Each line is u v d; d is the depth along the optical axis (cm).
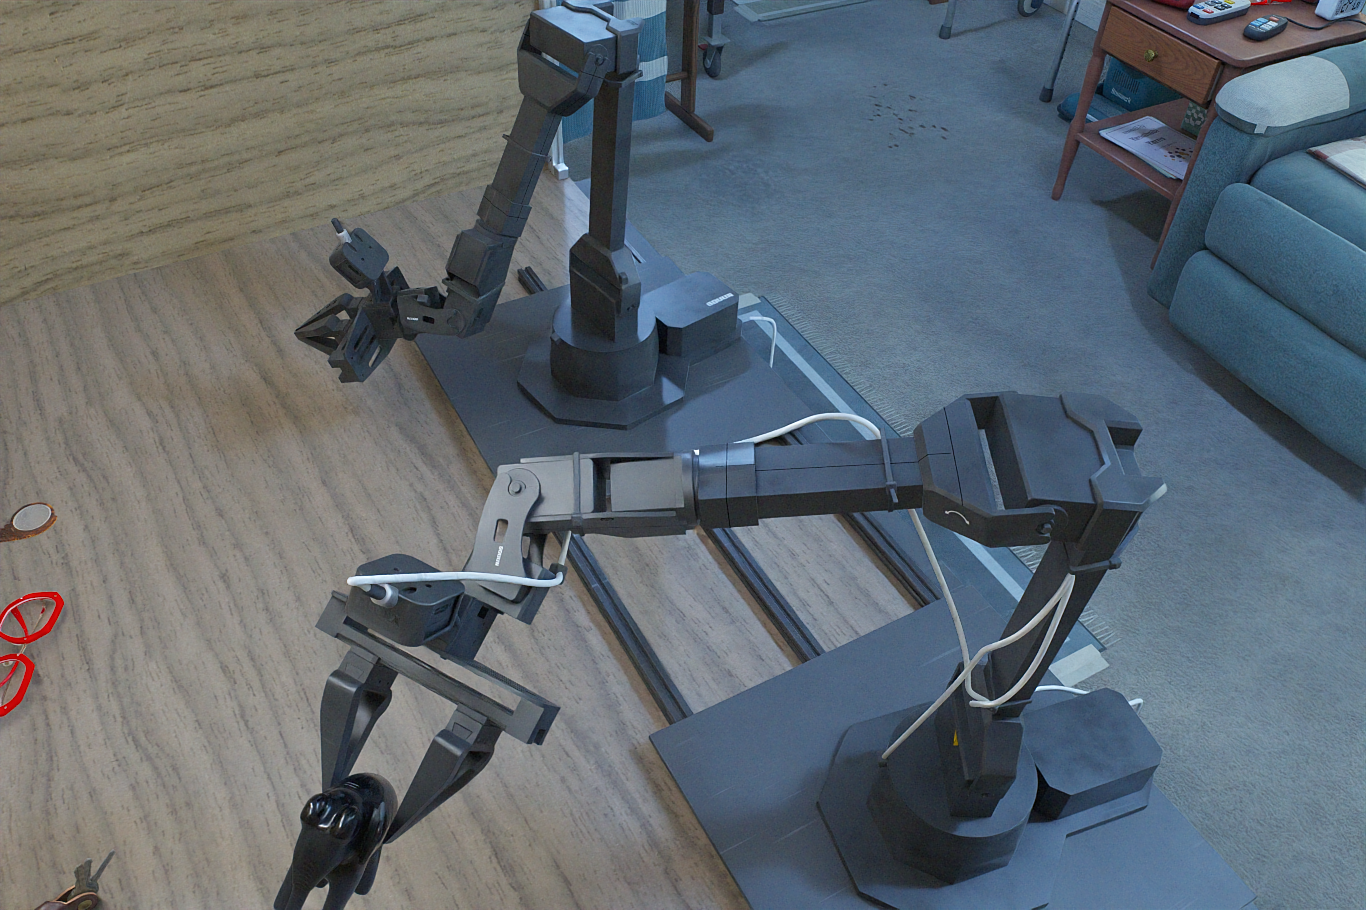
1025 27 394.9
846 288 273.3
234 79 140.7
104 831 92.5
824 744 98.2
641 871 91.8
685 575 115.1
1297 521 220.5
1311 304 215.7
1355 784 177.6
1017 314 268.0
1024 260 285.2
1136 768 91.2
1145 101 325.5
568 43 100.1
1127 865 90.6
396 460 125.9
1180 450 234.7
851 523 120.4
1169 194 271.1
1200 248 245.1
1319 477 230.1
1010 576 207.0
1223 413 244.0
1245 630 200.1
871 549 118.3
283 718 101.2
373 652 63.4
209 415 130.3
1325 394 217.5
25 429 127.6
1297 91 222.3
